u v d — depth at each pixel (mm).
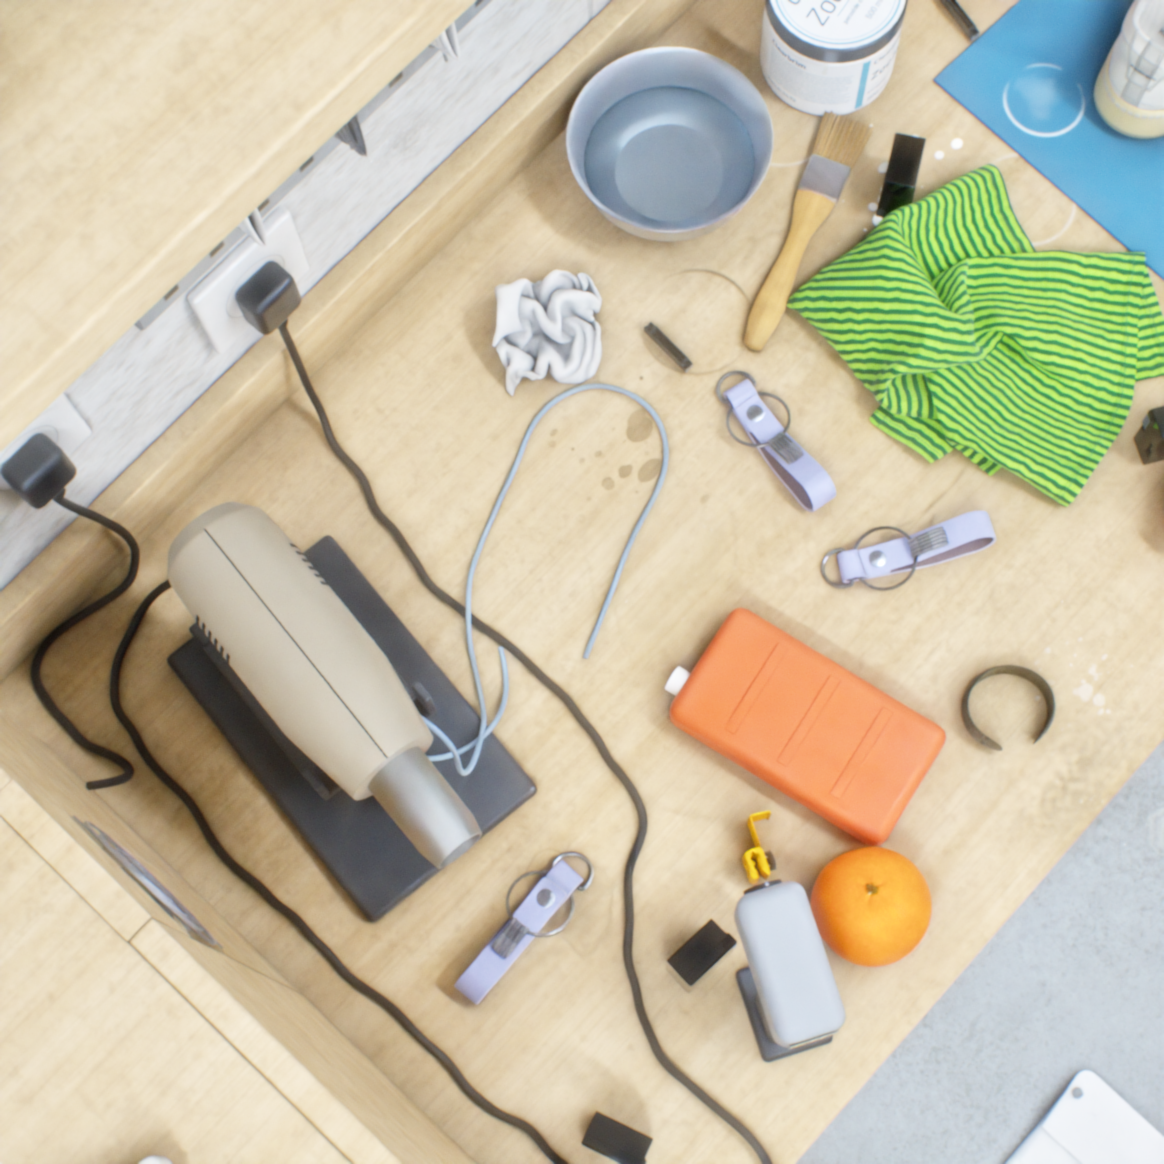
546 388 1421
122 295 620
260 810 1344
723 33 1494
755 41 1492
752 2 1501
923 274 1387
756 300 1428
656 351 1427
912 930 1258
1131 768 1342
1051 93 1473
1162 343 1421
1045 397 1410
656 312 1435
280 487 1405
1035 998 2166
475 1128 1287
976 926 1316
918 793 1340
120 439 1306
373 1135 881
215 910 1314
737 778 1345
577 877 1319
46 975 901
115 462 1323
